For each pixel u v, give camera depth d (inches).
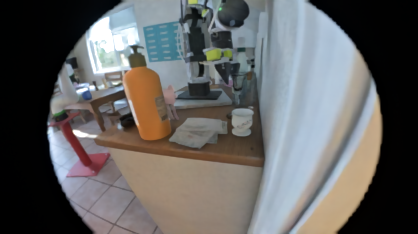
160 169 14.70
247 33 51.09
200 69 21.08
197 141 12.88
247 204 14.77
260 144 12.38
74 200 41.37
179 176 14.61
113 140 13.95
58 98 41.88
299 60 2.67
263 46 19.17
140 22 76.13
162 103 13.00
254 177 12.30
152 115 12.49
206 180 13.97
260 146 12.12
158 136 13.61
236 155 11.24
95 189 47.13
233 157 11.26
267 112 11.80
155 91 11.96
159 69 90.27
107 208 40.54
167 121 14.07
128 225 36.07
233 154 11.33
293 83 2.99
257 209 11.82
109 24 82.05
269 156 9.11
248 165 11.37
